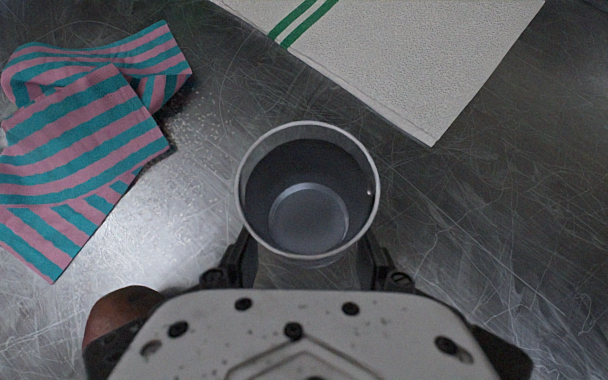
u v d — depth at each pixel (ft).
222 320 0.262
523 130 0.900
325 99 0.951
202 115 0.942
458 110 0.898
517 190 0.841
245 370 0.216
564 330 0.727
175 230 0.827
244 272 0.436
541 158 0.870
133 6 1.096
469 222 0.816
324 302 0.284
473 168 0.865
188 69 0.987
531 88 0.947
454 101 0.908
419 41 0.993
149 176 0.880
